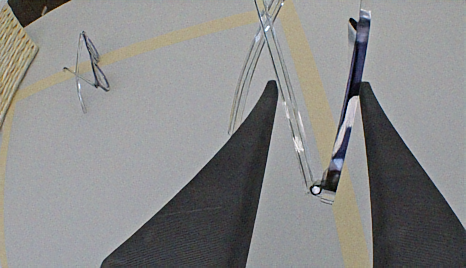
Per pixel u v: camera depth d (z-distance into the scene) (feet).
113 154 1.460
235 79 1.501
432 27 1.423
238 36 1.614
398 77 1.342
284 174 1.263
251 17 1.656
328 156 1.256
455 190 1.077
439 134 1.191
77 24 1.993
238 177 0.263
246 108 1.423
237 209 0.239
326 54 1.465
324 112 1.340
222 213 0.234
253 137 0.303
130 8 1.916
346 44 1.469
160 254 0.209
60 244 1.312
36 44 2.044
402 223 0.202
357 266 1.055
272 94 0.365
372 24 1.495
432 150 1.171
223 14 1.708
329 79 1.405
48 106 1.705
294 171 1.260
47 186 1.465
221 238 0.217
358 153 1.237
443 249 0.175
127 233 1.280
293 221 1.178
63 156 1.521
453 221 0.191
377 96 1.324
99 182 1.411
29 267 1.284
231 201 0.243
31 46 1.895
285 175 1.260
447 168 1.124
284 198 1.222
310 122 1.335
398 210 0.212
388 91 1.323
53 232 1.346
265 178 1.271
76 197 1.402
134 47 1.738
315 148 1.283
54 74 1.815
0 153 1.657
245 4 1.711
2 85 1.692
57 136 1.587
